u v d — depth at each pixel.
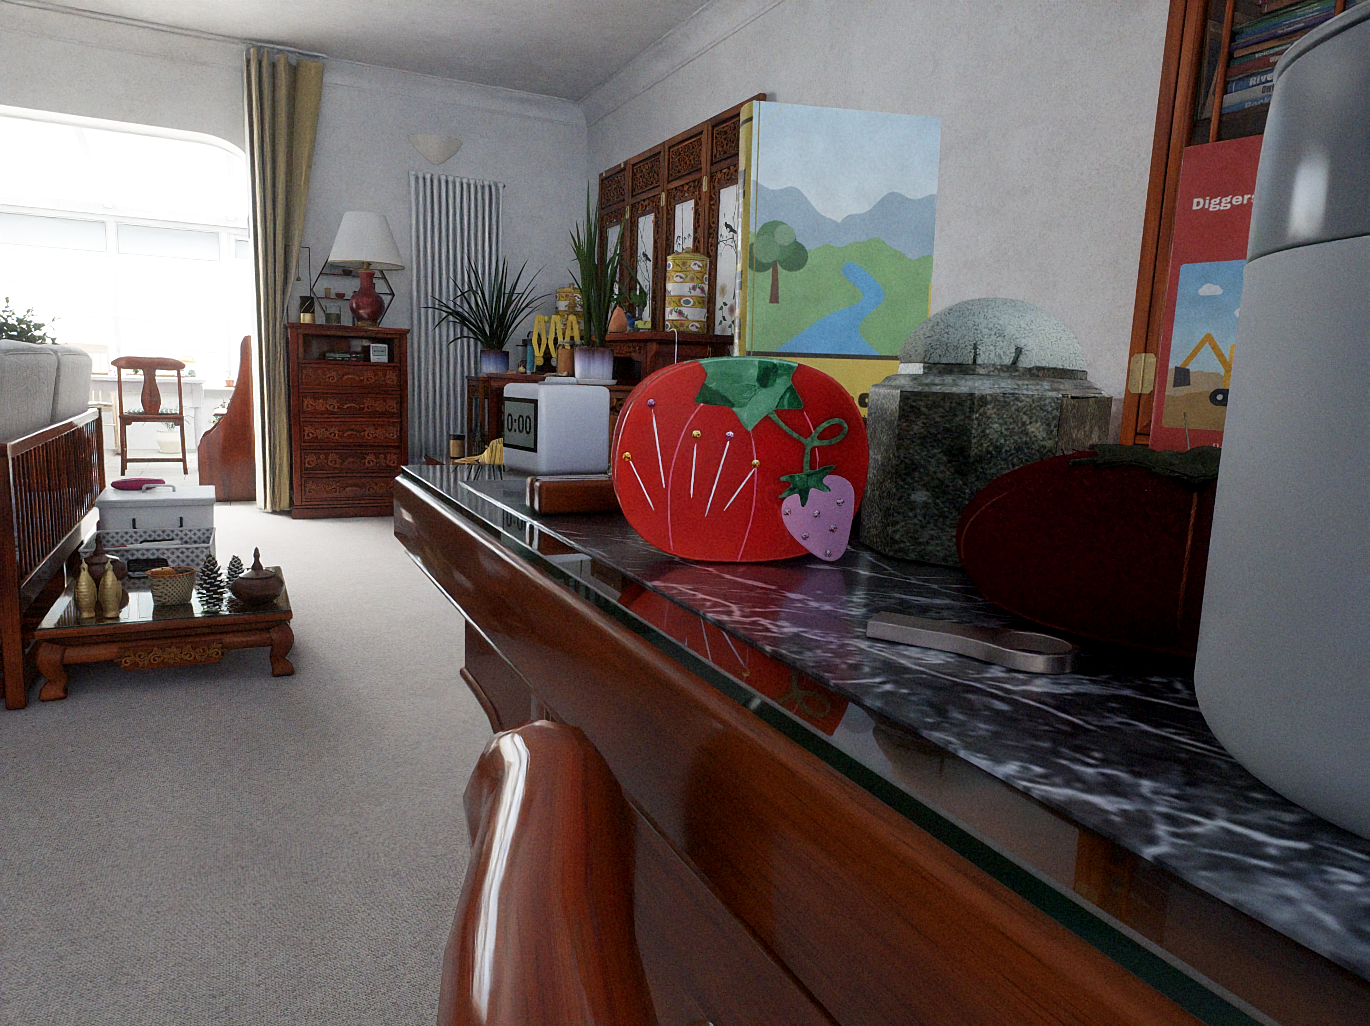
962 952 0.139
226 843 1.723
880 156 0.631
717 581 0.300
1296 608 0.138
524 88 5.679
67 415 3.316
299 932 1.464
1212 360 0.803
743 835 0.199
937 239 3.120
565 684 0.305
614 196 5.565
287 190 5.309
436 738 2.232
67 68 4.846
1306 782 0.139
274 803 1.882
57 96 4.844
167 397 8.828
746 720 0.202
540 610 0.328
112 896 1.548
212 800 1.887
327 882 1.604
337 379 5.230
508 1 4.351
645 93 5.224
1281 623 0.141
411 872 1.643
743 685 0.222
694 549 0.325
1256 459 0.148
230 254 9.020
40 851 1.680
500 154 5.852
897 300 0.647
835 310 0.638
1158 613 0.214
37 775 1.978
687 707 0.222
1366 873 0.132
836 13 3.591
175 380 7.048
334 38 4.945
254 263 5.180
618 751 0.263
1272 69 1.800
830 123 0.621
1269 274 0.147
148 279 8.706
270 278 5.155
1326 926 0.118
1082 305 2.602
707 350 4.265
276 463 5.322
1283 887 0.127
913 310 0.650
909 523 0.342
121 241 8.629
